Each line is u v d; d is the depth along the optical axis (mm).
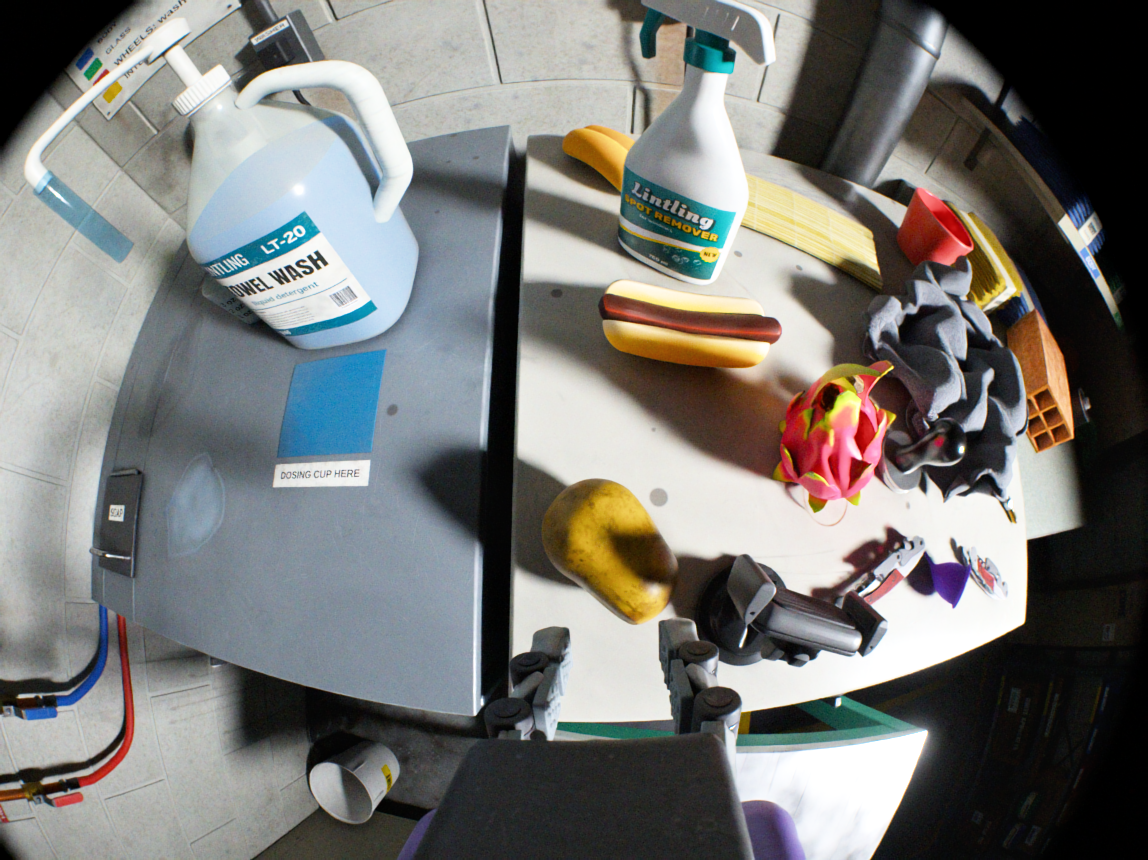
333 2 161
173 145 295
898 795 213
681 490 289
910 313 253
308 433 334
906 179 329
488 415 333
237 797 646
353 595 303
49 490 309
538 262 340
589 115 432
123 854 217
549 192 359
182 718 563
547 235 346
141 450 373
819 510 262
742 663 253
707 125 164
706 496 286
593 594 234
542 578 289
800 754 251
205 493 341
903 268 300
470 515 303
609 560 216
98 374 402
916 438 265
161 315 426
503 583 404
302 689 1051
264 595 312
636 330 265
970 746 810
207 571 325
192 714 597
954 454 183
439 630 291
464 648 286
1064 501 252
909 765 220
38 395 263
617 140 309
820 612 171
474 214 363
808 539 270
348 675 291
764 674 256
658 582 213
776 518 276
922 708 950
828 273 308
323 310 281
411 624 294
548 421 310
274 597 311
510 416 448
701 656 106
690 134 176
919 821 785
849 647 158
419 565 301
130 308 444
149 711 477
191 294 418
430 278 350
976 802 592
